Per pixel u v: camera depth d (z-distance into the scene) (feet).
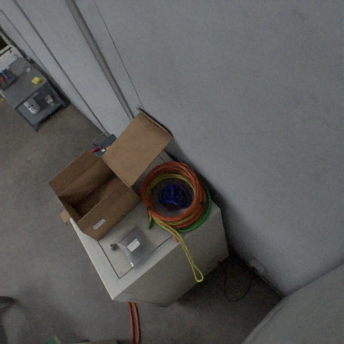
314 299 2.030
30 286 6.878
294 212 2.279
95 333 5.968
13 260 7.378
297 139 1.557
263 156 2.002
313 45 1.027
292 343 1.518
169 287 4.550
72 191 3.734
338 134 1.274
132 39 2.270
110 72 3.437
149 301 4.366
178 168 3.637
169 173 3.786
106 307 6.210
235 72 1.553
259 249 4.158
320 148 1.455
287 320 2.408
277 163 1.922
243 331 5.364
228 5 1.212
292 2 0.956
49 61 7.045
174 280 4.441
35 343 6.114
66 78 6.554
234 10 1.209
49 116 10.053
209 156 2.881
